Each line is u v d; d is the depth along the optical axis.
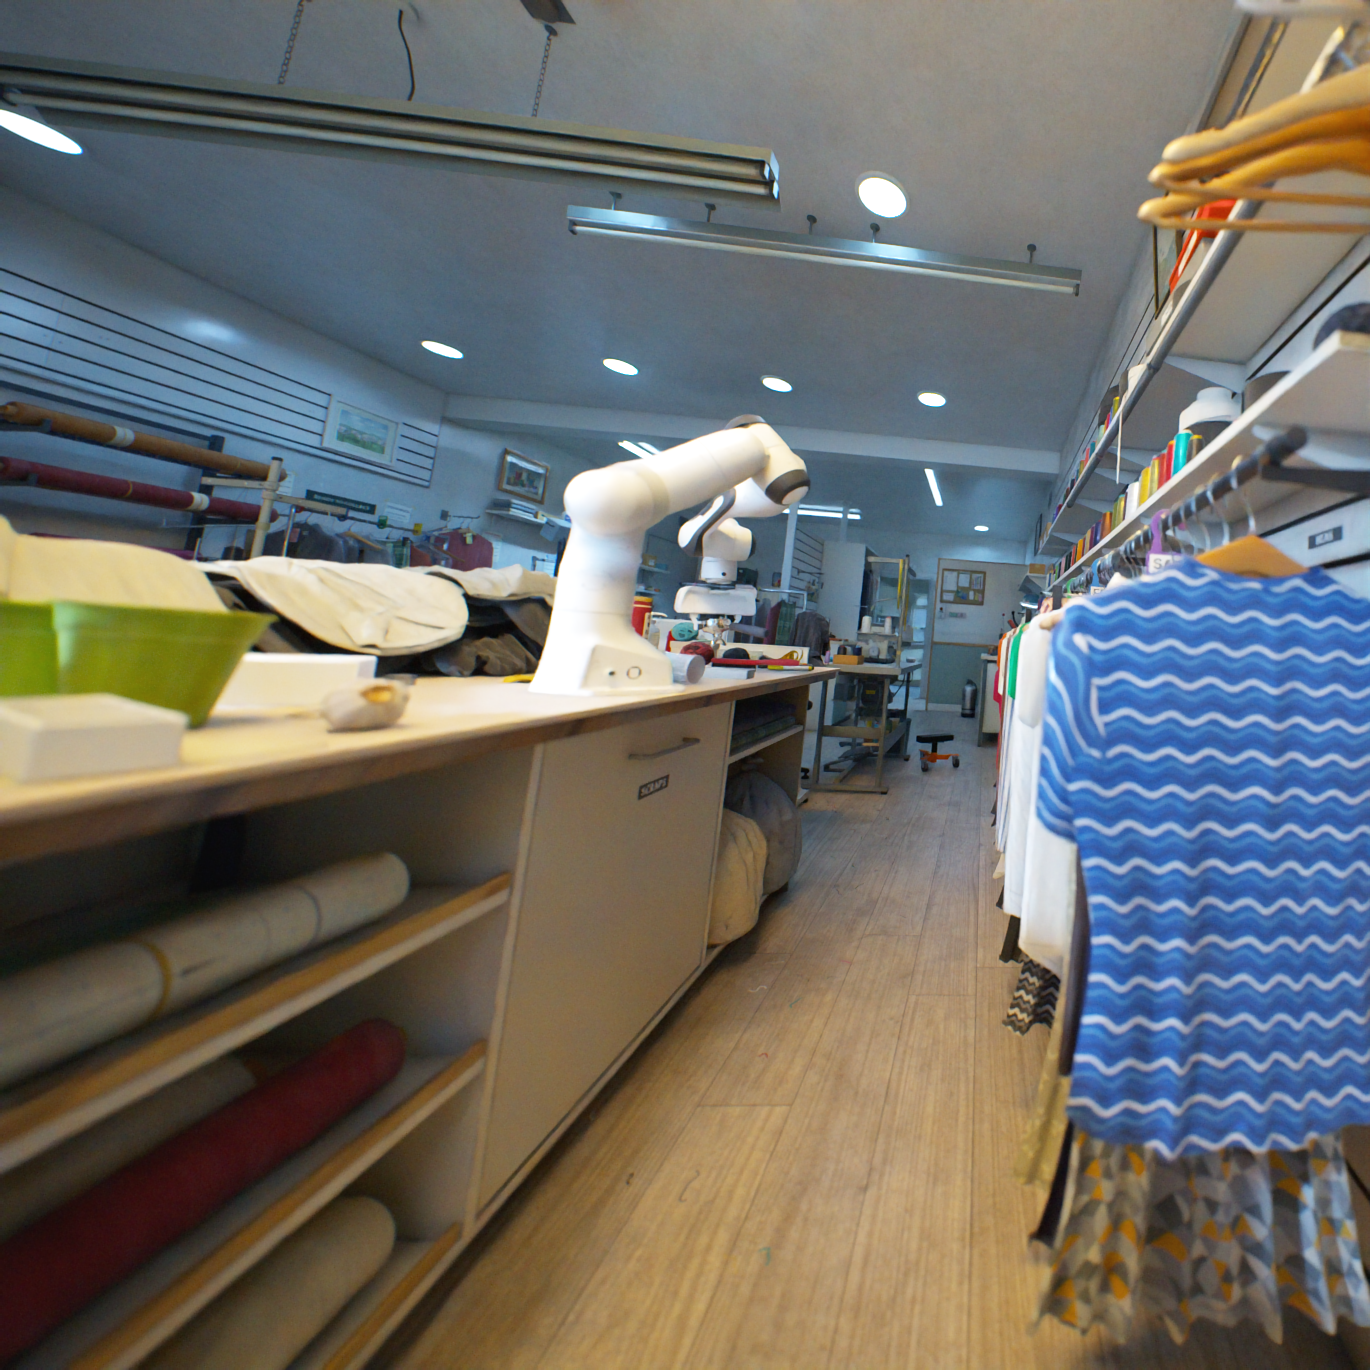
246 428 3.248
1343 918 0.583
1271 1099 0.556
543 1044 0.831
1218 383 1.250
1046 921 0.899
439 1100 0.668
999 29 1.565
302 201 2.393
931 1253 0.809
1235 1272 0.604
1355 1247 0.613
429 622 0.973
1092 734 0.568
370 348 3.743
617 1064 1.020
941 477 5.905
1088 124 1.835
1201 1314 0.601
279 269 2.899
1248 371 1.247
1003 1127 1.033
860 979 1.454
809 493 6.933
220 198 2.398
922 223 2.322
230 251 2.767
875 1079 1.126
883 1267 0.786
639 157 1.582
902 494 6.698
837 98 1.799
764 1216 0.844
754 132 1.941
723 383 3.966
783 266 2.652
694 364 3.704
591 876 0.914
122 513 2.806
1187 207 0.579
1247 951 0.567
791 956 1.536
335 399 3.667
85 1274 0.421
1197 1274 0.604
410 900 0.700
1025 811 0.986
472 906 0.697
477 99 1.870
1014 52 1.624
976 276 2.369
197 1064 0.447
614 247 2.586
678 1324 0.704
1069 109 1.788
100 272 2.659
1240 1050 0.558
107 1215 0.442
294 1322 0.559
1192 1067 0.551
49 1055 0.399
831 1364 0.676
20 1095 0.391
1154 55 1.608
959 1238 0.833
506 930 0.748
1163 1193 0.619
